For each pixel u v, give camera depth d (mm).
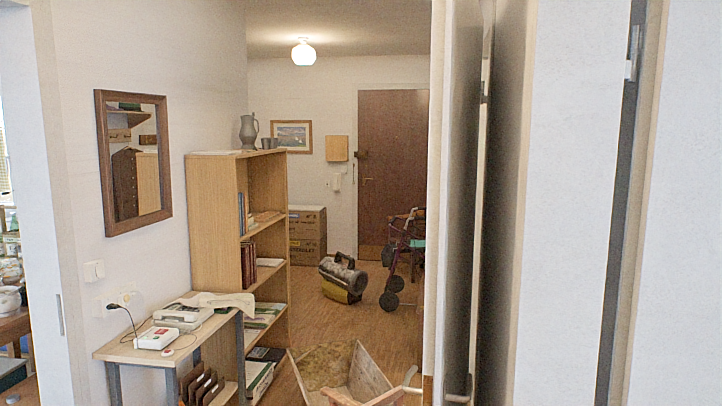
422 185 5597
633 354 841
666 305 816
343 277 4421
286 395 2975
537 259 865
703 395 828
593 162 821
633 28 797
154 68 2214
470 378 1217
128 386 2106
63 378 1770
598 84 800
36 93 1591
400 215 5440
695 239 790
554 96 814
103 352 1872
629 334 859
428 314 1068
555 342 885
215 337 2616
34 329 1755
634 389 851
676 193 784
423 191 5607
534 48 812
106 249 1941
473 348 2977
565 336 880
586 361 881
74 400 1782
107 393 1975
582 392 892
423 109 5450
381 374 2697
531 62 838
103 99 1851
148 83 2174
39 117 1604
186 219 2529
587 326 870
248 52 5250
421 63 5396
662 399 844
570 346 881
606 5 778
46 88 1613
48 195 1649
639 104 801
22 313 2327
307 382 2991
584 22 788
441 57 970
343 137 5600
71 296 1752
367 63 5499
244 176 3191
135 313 2137
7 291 2359
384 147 5599
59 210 1684
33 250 1697
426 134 5491
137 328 2091
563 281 864
